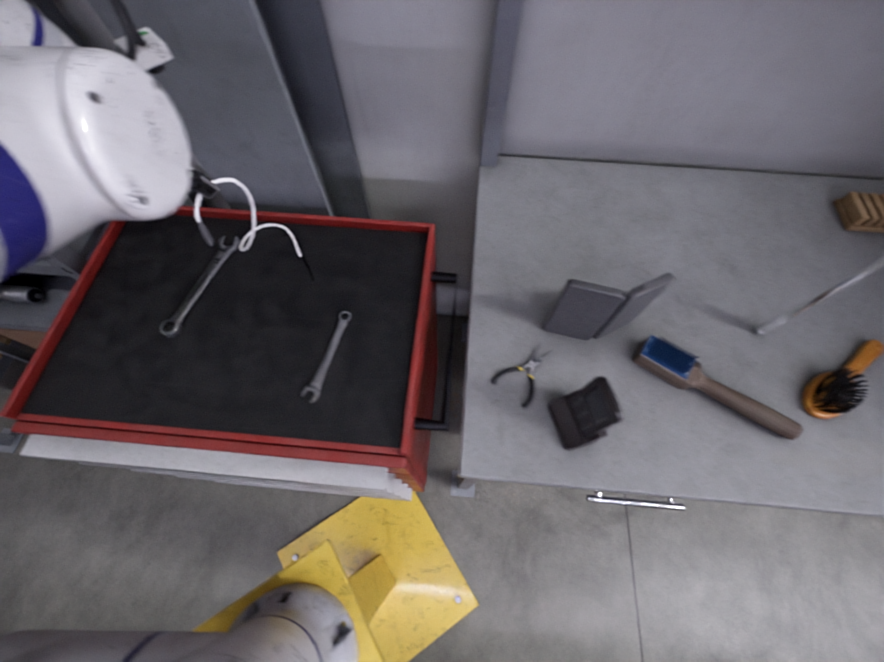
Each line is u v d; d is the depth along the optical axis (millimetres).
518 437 635
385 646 1225
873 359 680
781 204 851
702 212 841
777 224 827
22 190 184
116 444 615
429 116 874
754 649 1233
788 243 805
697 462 619
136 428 612
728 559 1339
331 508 1406
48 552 1346
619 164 903
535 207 846
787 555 1344
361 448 599
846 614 1272
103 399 628
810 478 609
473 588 1302
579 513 1400
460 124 885
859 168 896
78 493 1427
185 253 753
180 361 657
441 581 1300
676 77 753
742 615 1271
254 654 386
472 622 1262
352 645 552
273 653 407
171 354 662
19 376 1620
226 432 609
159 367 652
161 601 1285
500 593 1296
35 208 191
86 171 215
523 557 1341
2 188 175
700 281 765
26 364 1643
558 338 712
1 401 1574
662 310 737
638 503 681
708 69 735
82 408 622
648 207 847
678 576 1317
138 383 640
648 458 622
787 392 669
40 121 195
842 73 721
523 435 637
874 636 1247
